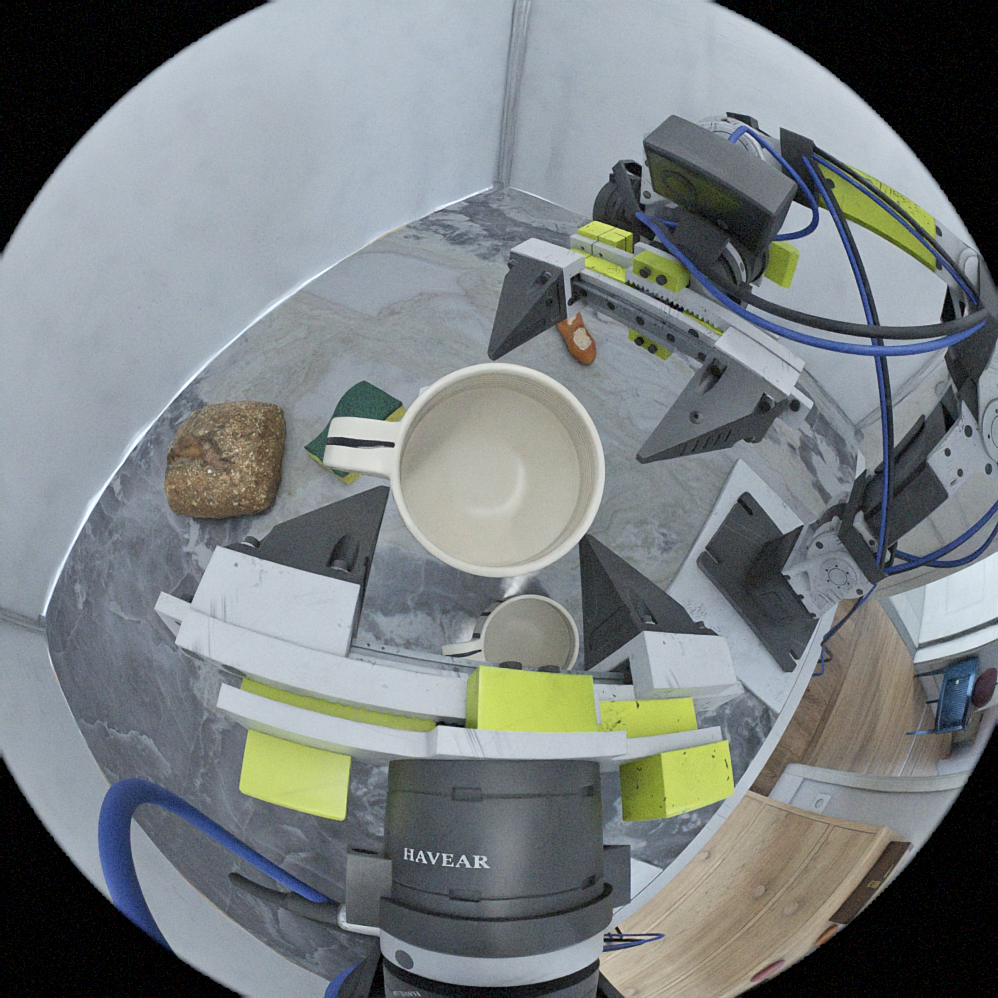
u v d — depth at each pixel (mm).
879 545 179
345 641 83
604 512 416
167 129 115
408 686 80
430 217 602
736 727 336
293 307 505
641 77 274
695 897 477
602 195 222
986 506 326
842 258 315
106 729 262
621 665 120
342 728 69
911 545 743
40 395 195
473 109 433
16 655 165
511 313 197
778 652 347
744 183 87
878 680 1036
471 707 77
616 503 420
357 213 491
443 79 330
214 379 455
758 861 434
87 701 268
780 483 446
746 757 321
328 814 69
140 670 310
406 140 418
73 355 227
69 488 315
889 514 163
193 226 281
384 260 546
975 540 420
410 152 447
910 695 972
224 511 349
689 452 160
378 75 260
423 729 82
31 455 213
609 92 339
